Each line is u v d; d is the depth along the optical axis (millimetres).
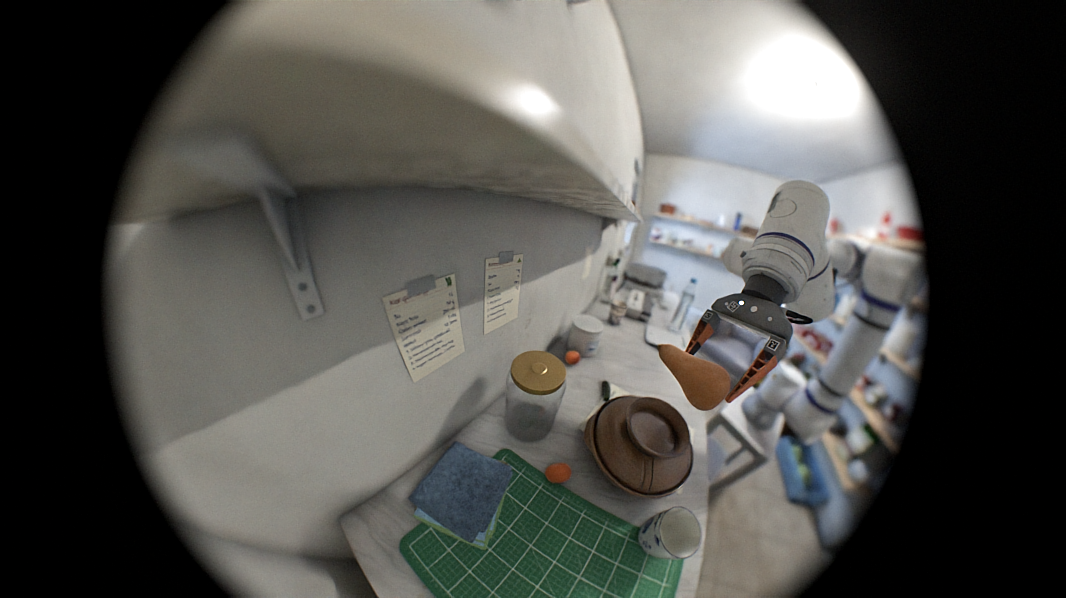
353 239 146
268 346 96
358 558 102
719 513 400
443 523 190
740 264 265
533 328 527
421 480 267
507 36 154
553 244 473
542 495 260
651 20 285
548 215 412
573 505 238
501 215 298
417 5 64
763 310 133
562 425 413
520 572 134
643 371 575
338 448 162
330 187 106
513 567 141
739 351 1102
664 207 1996
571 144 75
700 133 1084
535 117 52
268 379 95
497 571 134
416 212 189
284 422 106
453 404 343
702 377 162
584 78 346
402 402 242
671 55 445
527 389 300
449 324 280
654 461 224
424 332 247
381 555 121
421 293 227
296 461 111
